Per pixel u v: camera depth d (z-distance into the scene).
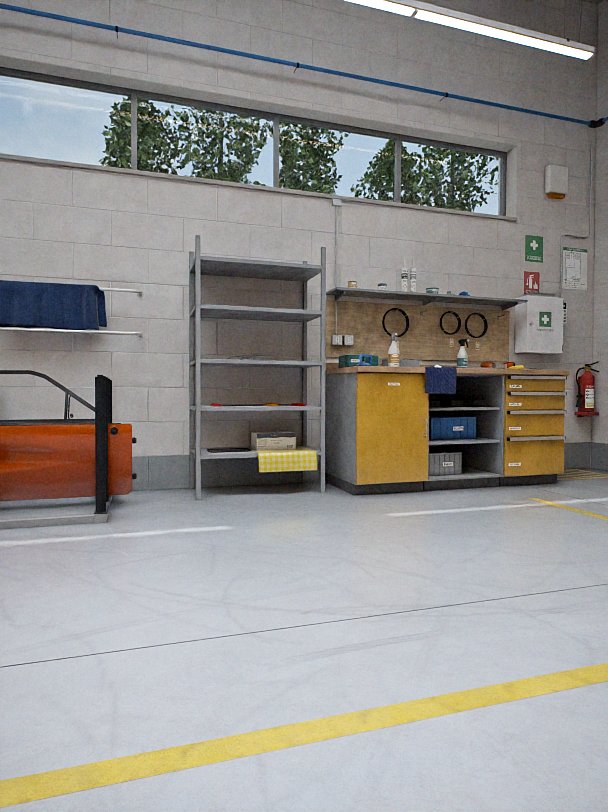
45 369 3.611
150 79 3.775
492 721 1.151
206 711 1.183
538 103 4.792
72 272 3.650
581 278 4.978
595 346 5.008
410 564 2.199
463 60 4.546
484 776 0.985
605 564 2.208
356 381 3.610
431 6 3.510
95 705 1.204
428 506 3.321
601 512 3.172
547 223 4.851
